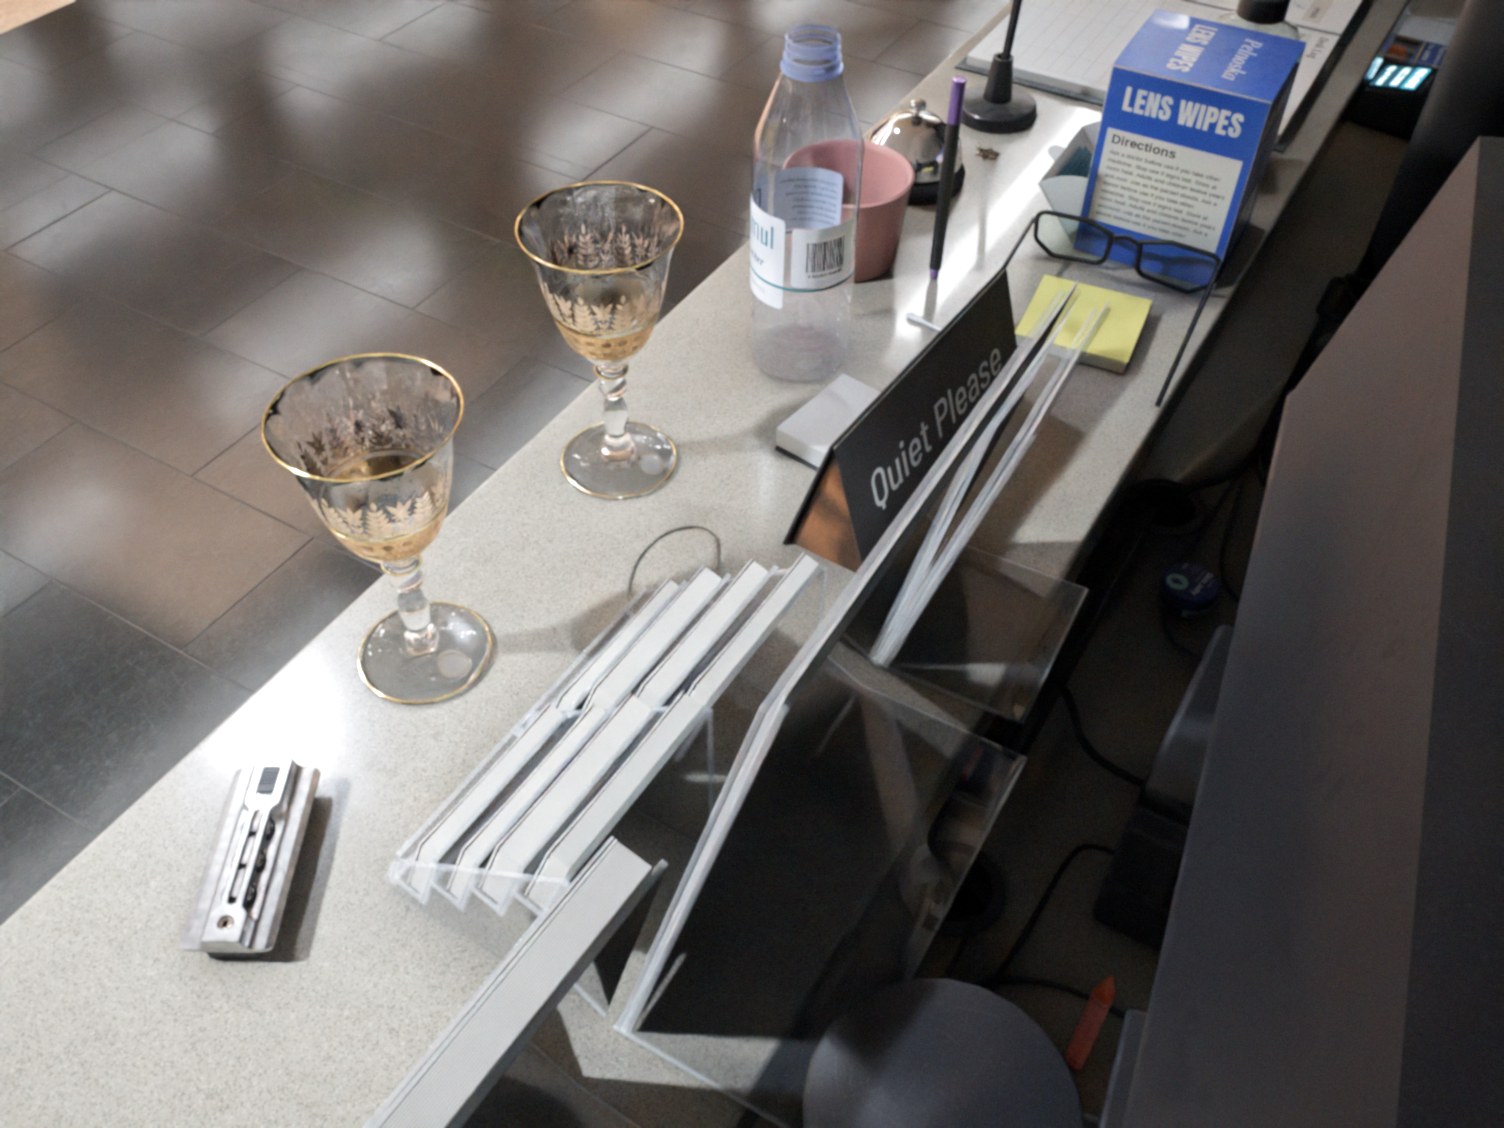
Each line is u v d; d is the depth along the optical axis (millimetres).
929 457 771
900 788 650
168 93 3449
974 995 407
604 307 690
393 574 649
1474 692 253
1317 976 240
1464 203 384
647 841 628
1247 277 977
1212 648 792
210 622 2193
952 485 476
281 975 580
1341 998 229
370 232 3003
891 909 834
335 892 608
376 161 3219
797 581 588
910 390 739
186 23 3733
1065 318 903
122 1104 541
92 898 606
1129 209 937
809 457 808
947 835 871
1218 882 301
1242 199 897
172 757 2006
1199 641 989
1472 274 351
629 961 586
